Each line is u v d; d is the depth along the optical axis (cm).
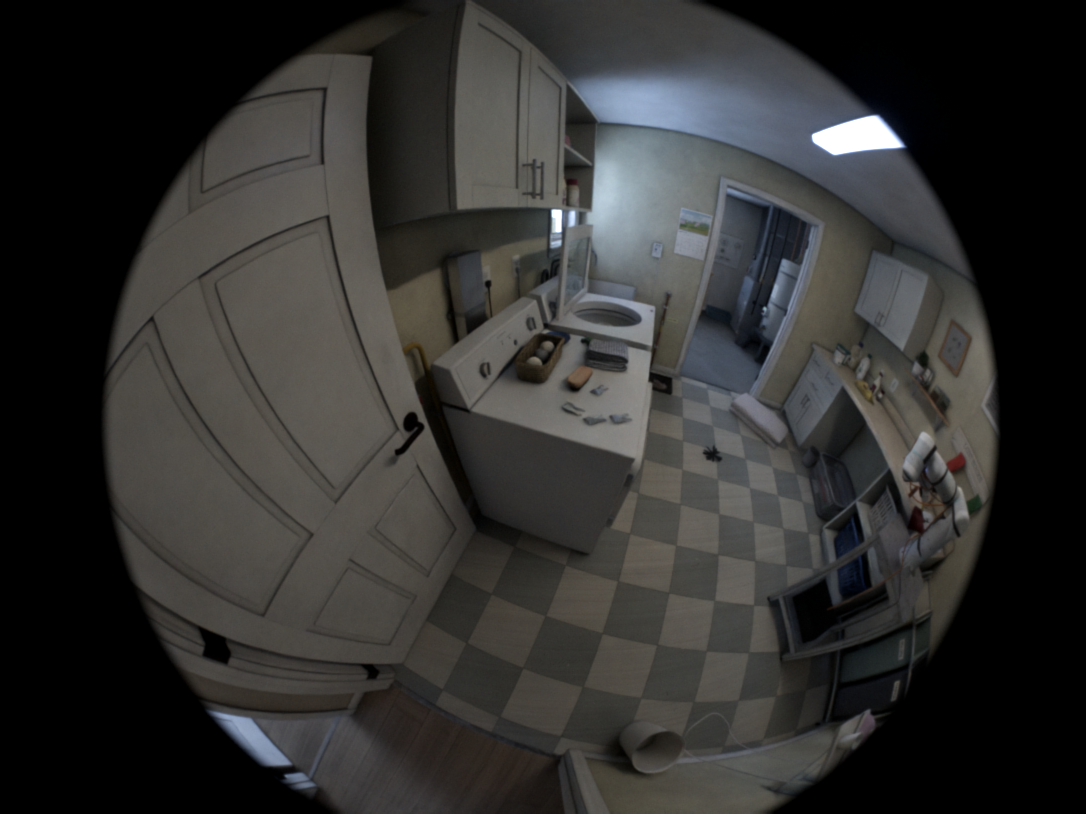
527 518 130.0
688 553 136.4
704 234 167.2
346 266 39.9
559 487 98.8
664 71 38.3
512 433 86.9
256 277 21.9
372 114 24.2
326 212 28.9
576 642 103.5
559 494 102.4
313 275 33.6
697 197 147.7
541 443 84.9
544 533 136.3
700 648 94.0
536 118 47.6
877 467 108.4
